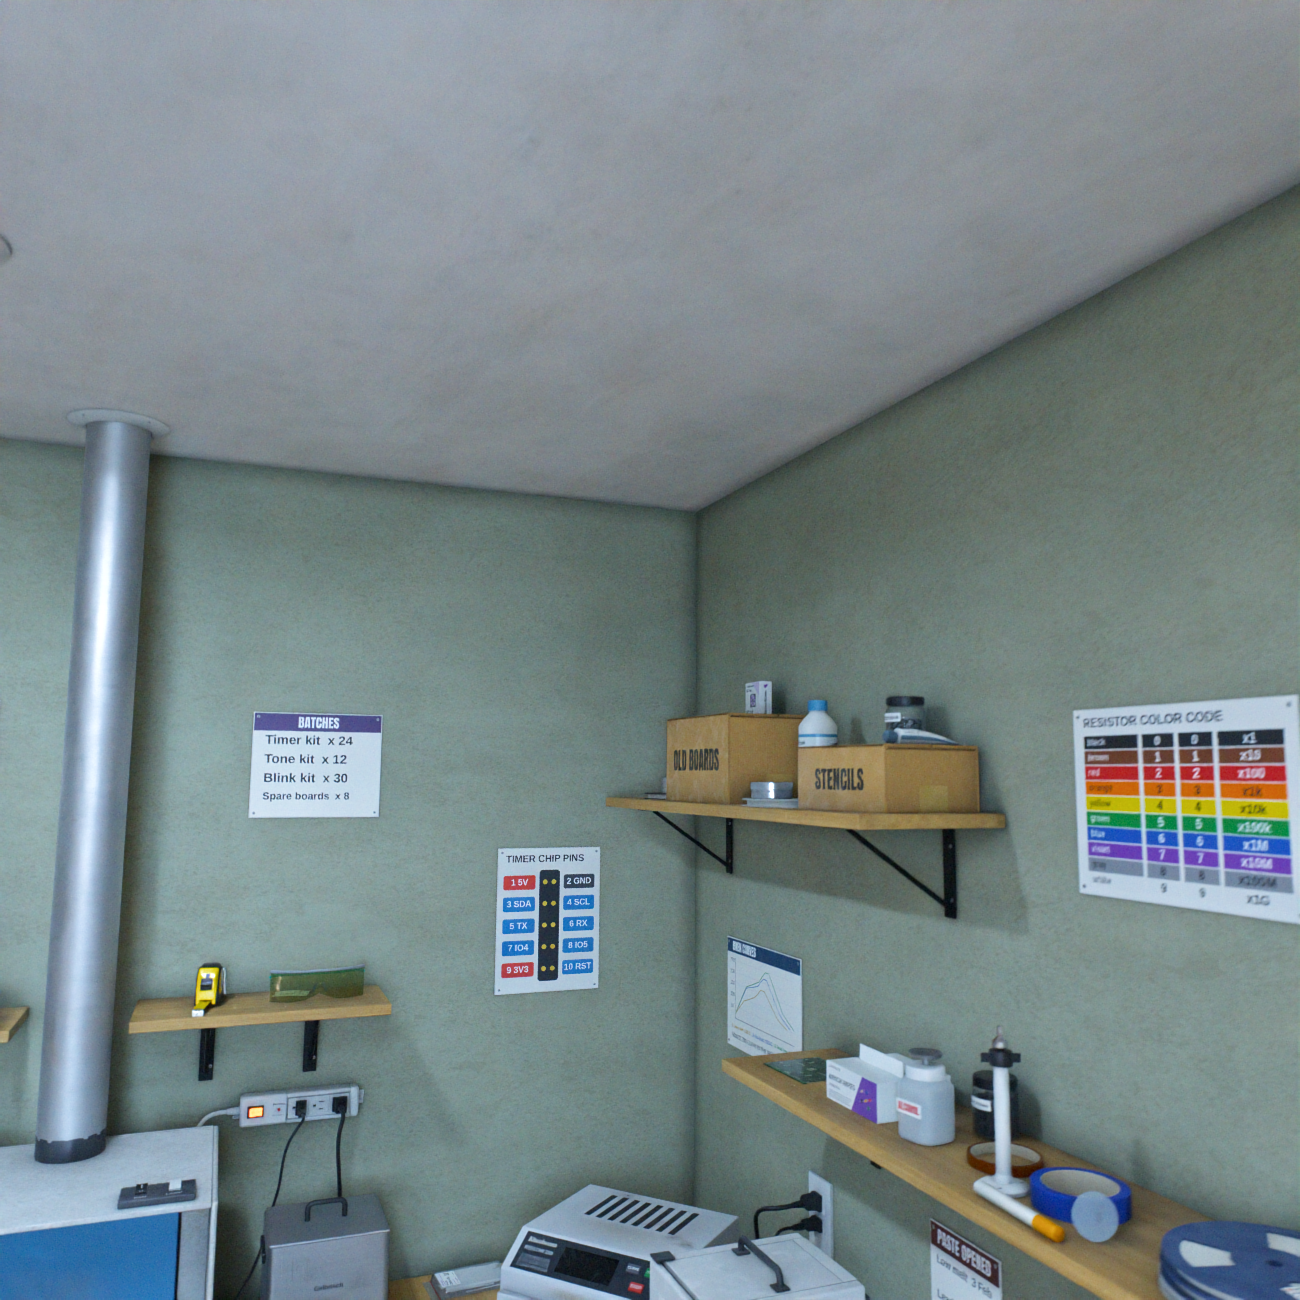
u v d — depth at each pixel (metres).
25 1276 1.679
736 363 1.562
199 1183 1.597
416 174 1.075
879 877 1.698
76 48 0.892
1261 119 0.974
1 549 1.926
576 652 2.306
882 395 1.688
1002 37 0.869
